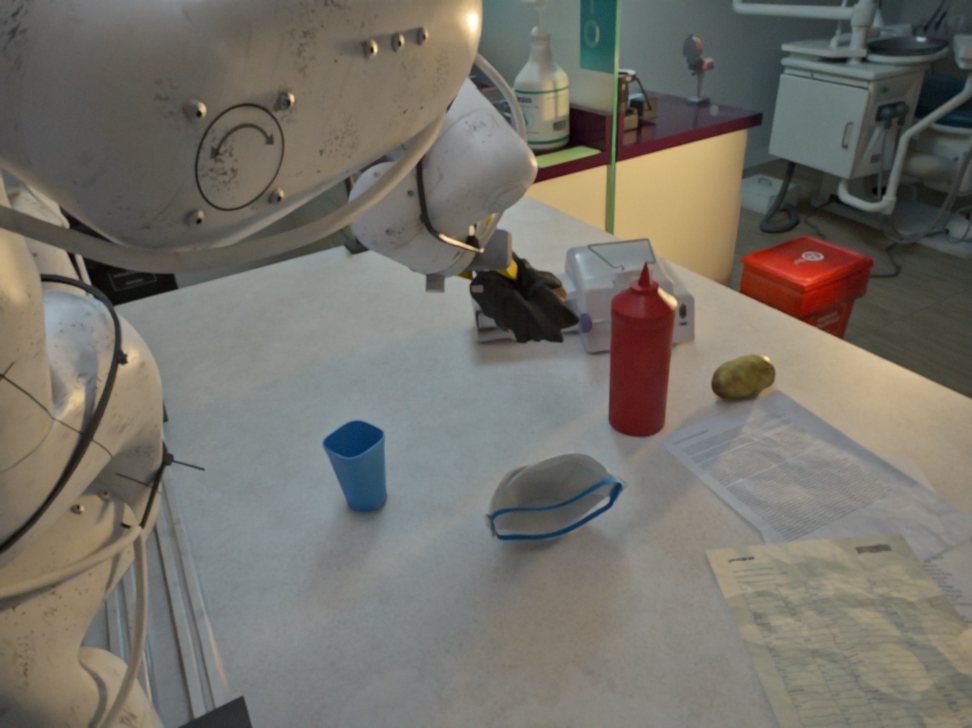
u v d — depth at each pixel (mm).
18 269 254
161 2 183
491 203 530
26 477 288
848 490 804
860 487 807
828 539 744
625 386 882
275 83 208
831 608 671
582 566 743
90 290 354
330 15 218
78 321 343
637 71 3838
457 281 1376
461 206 527
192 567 747
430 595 727
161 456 424
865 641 638
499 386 1047
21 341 256
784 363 1037
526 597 714
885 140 3059
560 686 629
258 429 1004
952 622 651
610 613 690
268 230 3250
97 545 387
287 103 212
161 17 181
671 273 1142
